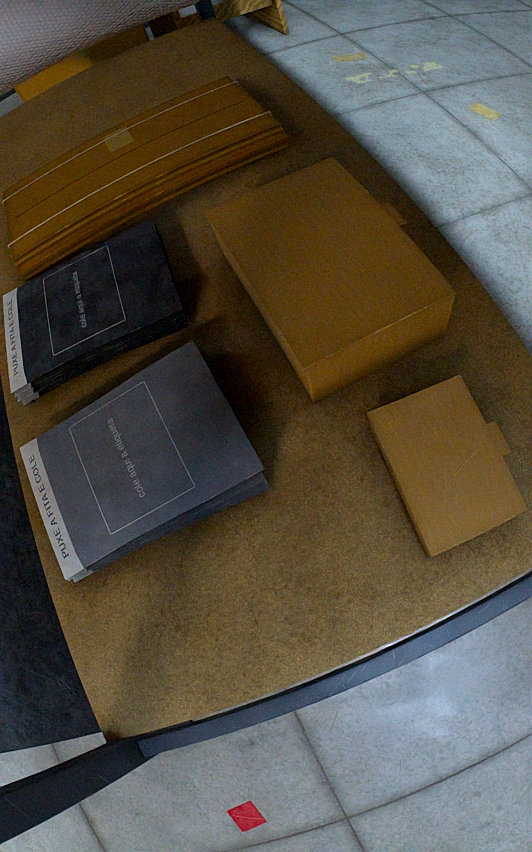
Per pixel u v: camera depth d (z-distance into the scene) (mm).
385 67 1145
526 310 845
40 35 621
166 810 682
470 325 613
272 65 876
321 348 528
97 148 799
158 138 772
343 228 573
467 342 607
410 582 533
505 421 568
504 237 901
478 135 1004
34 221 762
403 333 554
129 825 678
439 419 538
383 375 613
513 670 667
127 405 609
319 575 554
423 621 517
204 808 675
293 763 682
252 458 564
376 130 1053
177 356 620
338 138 760
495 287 870
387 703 690
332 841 623
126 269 679
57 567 611
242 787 680
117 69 993
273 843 637
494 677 670
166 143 763
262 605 554
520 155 966
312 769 674
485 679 672
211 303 690
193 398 595
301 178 612
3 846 681
